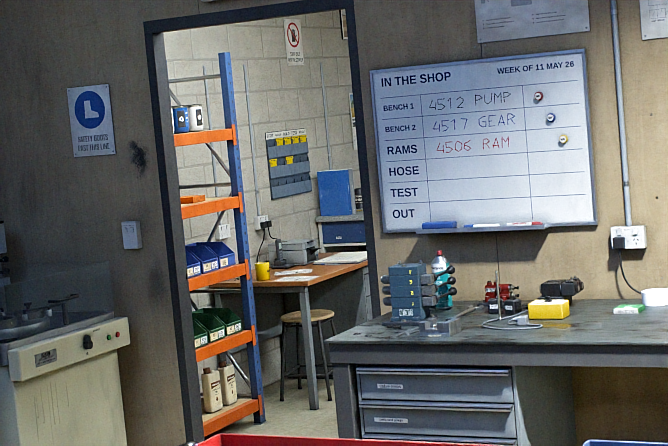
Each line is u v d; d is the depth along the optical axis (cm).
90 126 559.3
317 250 796.6
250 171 789.9
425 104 486.0
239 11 519.4
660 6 443.2
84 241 569.0
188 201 664.0
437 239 492.0
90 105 557.9
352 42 498.3
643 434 464.7
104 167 559.1
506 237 479.3
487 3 471.1
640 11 446.4
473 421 415.2
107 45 550.6
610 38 452.8
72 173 567.4
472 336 415.2
